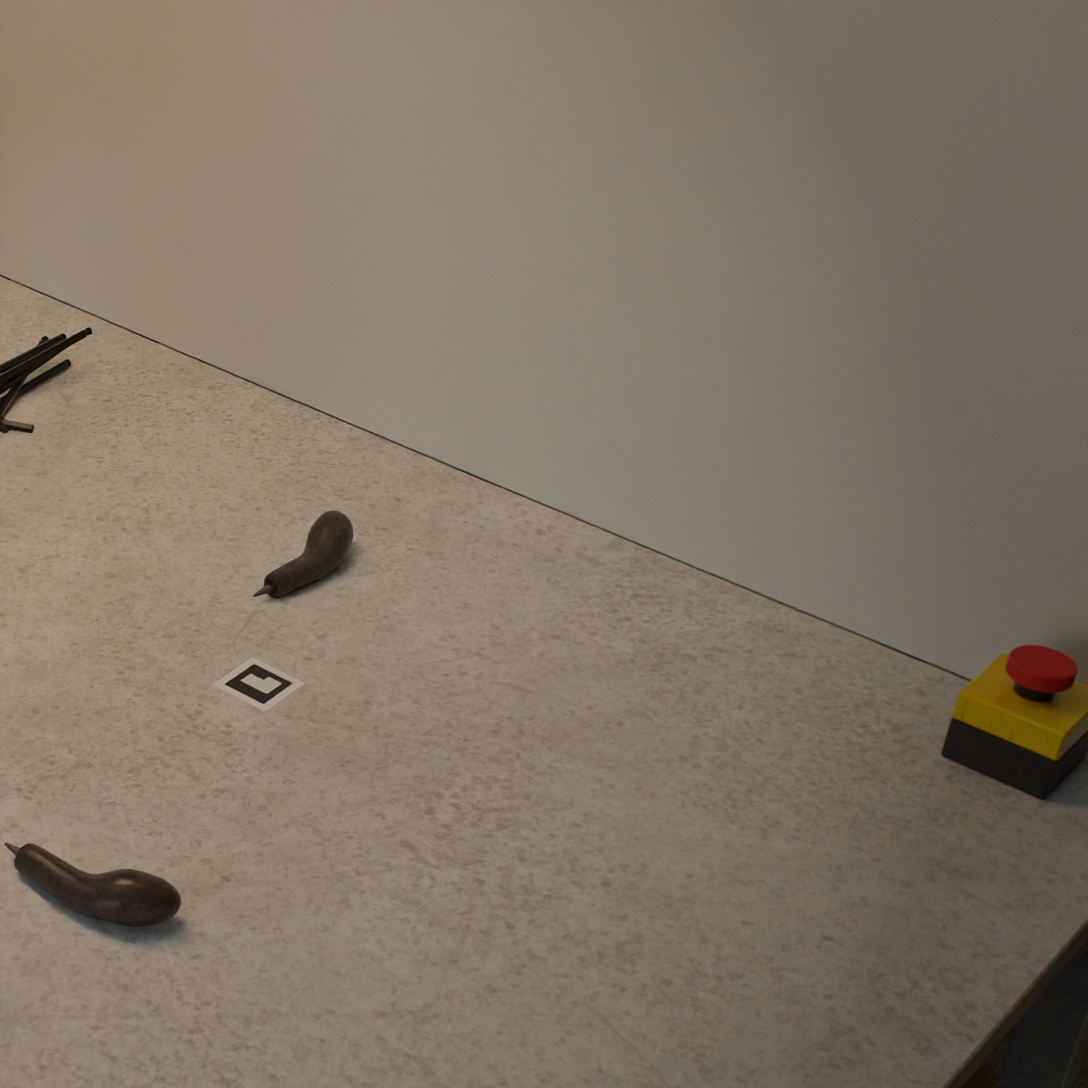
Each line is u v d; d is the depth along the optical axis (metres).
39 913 1.287
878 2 1.382
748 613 1.588
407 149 1.687
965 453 1.454
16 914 1.286
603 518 1.687
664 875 1.328
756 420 1.556
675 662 1.531
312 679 1.506
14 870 1.322
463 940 1.273
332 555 1.615
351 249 1.767
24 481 1.749
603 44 1.530
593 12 1.526
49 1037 1.198
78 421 1.841
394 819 1.370
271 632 1.557
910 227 1.421
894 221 1.427
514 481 1.737
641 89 1.521
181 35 1.814
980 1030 1.220
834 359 1.495
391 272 1.746
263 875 1.321
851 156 1.431
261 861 1.332
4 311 2.035
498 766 1.421
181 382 1.909
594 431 1.661
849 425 1.506
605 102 1.546
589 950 1.267
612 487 1.669
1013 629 1.479
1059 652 1.407
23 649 1.534
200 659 1.526
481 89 1.617
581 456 1.679
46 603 1.588
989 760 1.415
